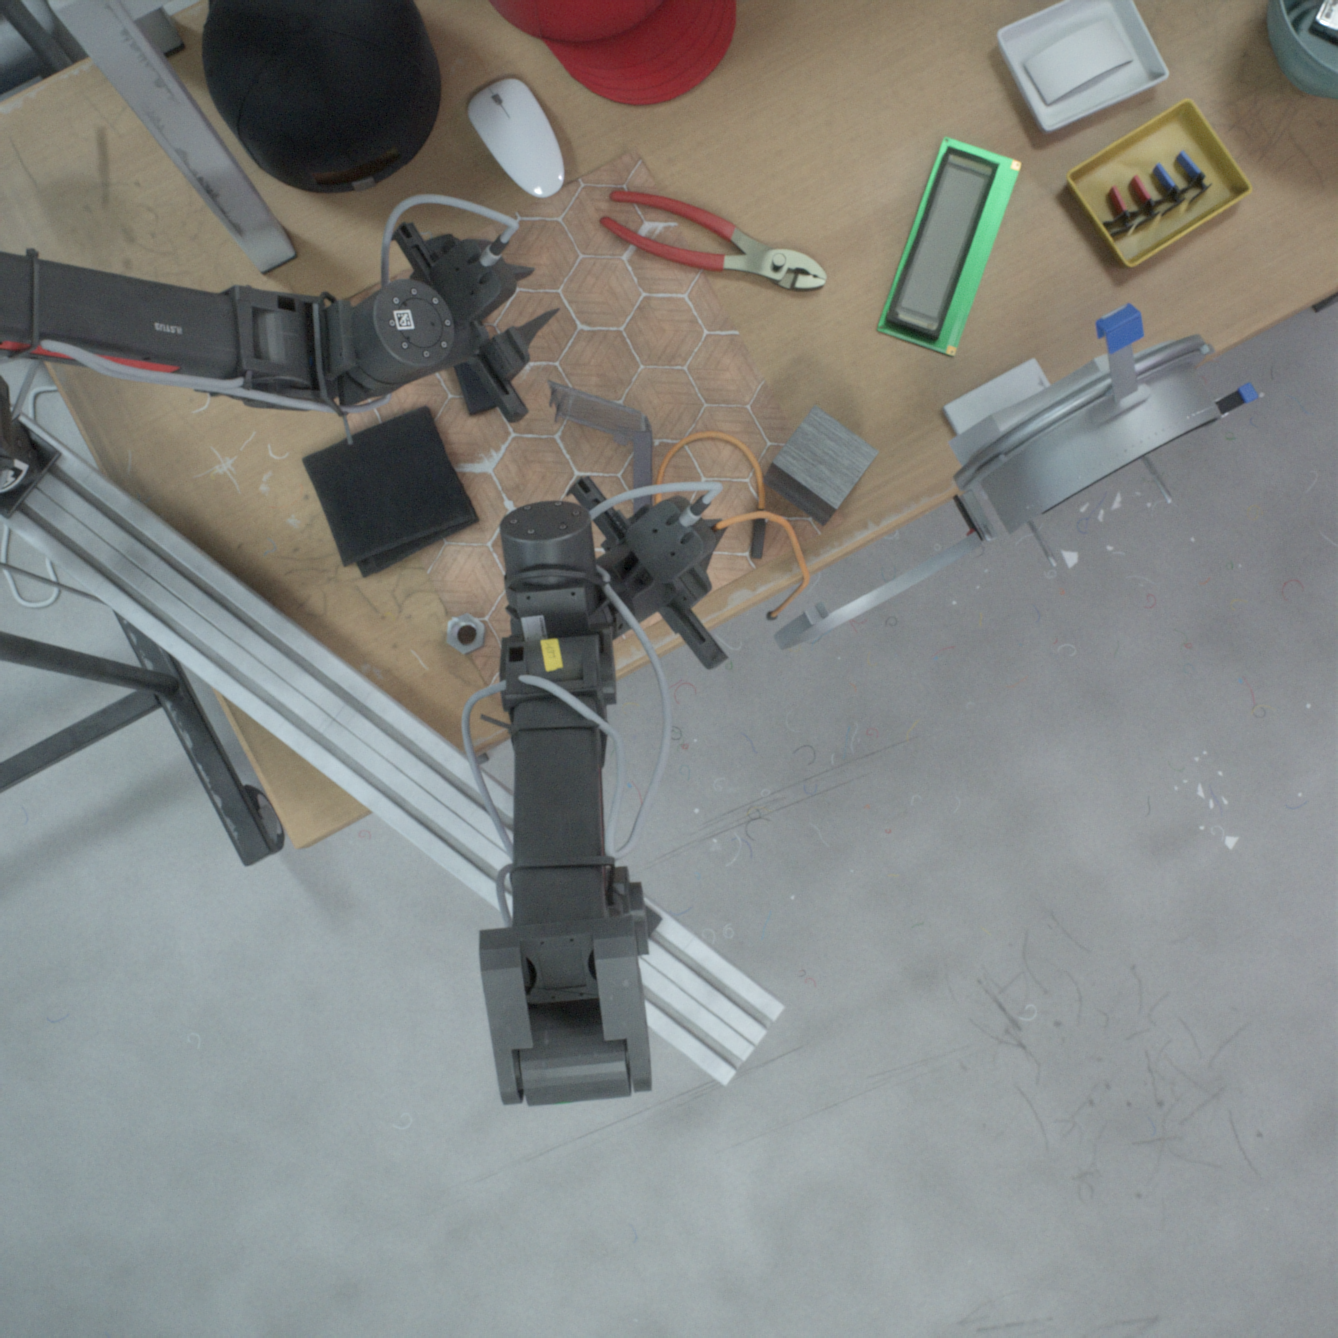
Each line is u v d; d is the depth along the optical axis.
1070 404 1.123
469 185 1.411
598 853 0.941
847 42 1.424
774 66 1.422
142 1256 2.145
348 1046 2.172
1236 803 2.202
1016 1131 2.159
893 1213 2.149
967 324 1.398
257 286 1.403
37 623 2.230
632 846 0.939
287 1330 2.135
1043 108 1.414
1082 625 2.227
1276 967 2.180
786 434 1.386
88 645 2.227
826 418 1.321
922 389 1.393
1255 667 2.221
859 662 2.222
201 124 1.129
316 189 1.403
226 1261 2.144
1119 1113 2.161
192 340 1.056
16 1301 2.140
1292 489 2.245
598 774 0.999
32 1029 2.175
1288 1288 2.138
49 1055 2.171
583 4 1.352
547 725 1.013
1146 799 2.203
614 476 1.382
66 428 2.257
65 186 1.412
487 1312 2.137
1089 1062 2.168
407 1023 2.175
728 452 1.384
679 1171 2.155
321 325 1.130
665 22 1.416
